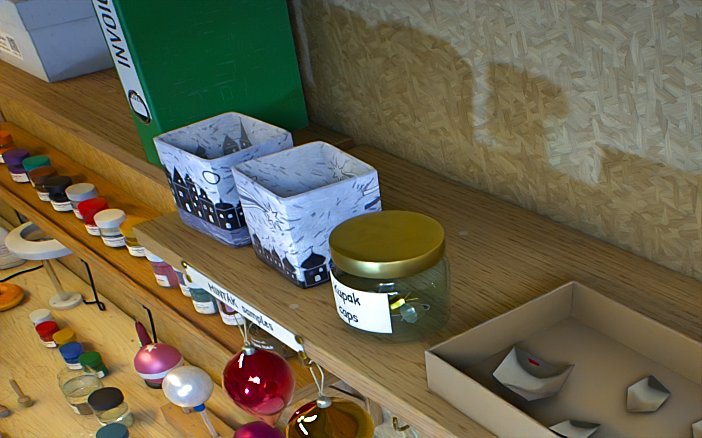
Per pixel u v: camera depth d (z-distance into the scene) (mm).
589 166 589
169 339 1685
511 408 426
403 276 484
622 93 532
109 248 1203
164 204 1254
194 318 1057
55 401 1587
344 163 578
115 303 1840
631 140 548
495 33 580
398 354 518
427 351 465
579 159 592
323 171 605
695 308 547
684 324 533
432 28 622
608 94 540
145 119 731
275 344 960
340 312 525
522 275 585
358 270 483
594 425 452
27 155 1352
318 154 594
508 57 584
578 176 602
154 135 711
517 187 656
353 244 491
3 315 1823
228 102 730
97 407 1457
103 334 1755
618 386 481
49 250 1423
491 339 497
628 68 518
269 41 728
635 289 566
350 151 758
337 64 734
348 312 514
